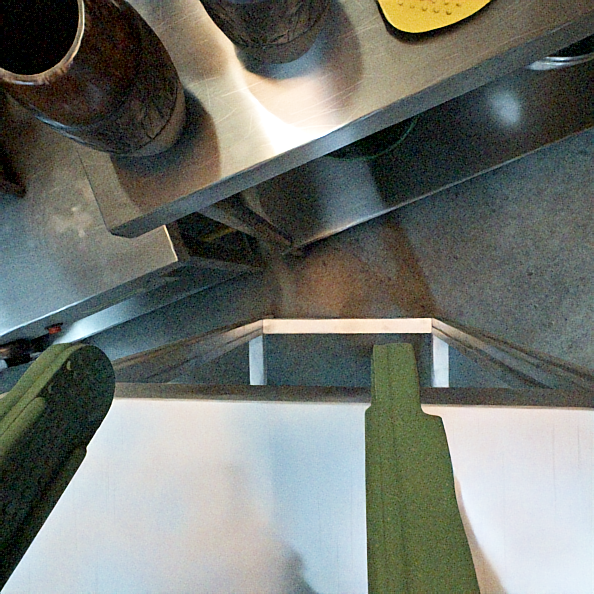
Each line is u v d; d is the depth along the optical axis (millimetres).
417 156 850
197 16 292
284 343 1108
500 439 251
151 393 298
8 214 520
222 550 279
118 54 201
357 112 278
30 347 629
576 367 357
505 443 250
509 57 271
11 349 602
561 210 998
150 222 320
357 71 277
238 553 278
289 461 270
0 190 482
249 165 290
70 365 111
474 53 266
